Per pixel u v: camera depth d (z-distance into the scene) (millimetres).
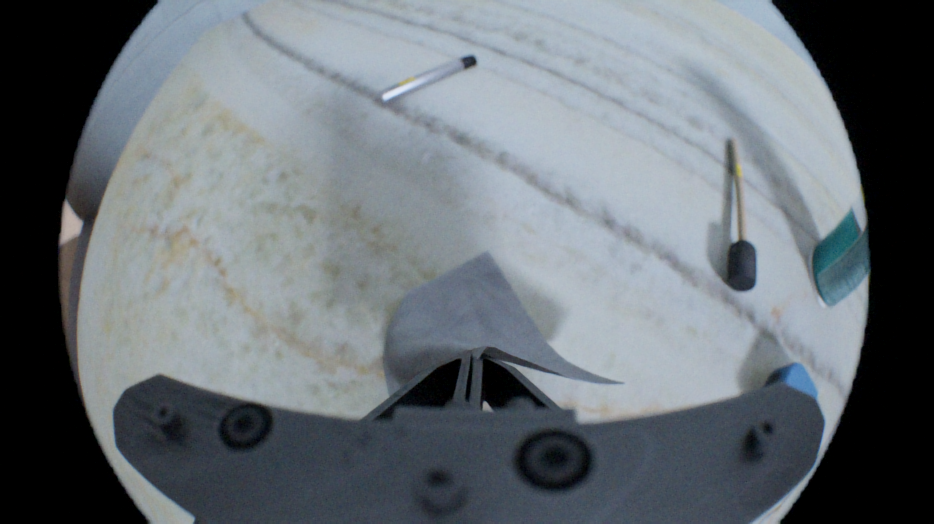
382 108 274
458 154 248
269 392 195
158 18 413
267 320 214
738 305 189
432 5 344
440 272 216
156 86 695
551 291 206
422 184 241
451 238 224
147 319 223
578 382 185
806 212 207
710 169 229
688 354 183
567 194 229
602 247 213
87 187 1088
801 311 178
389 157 253
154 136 332
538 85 271
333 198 244
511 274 212
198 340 212
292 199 248
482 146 249
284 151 269
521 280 210
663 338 188
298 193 249
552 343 195
